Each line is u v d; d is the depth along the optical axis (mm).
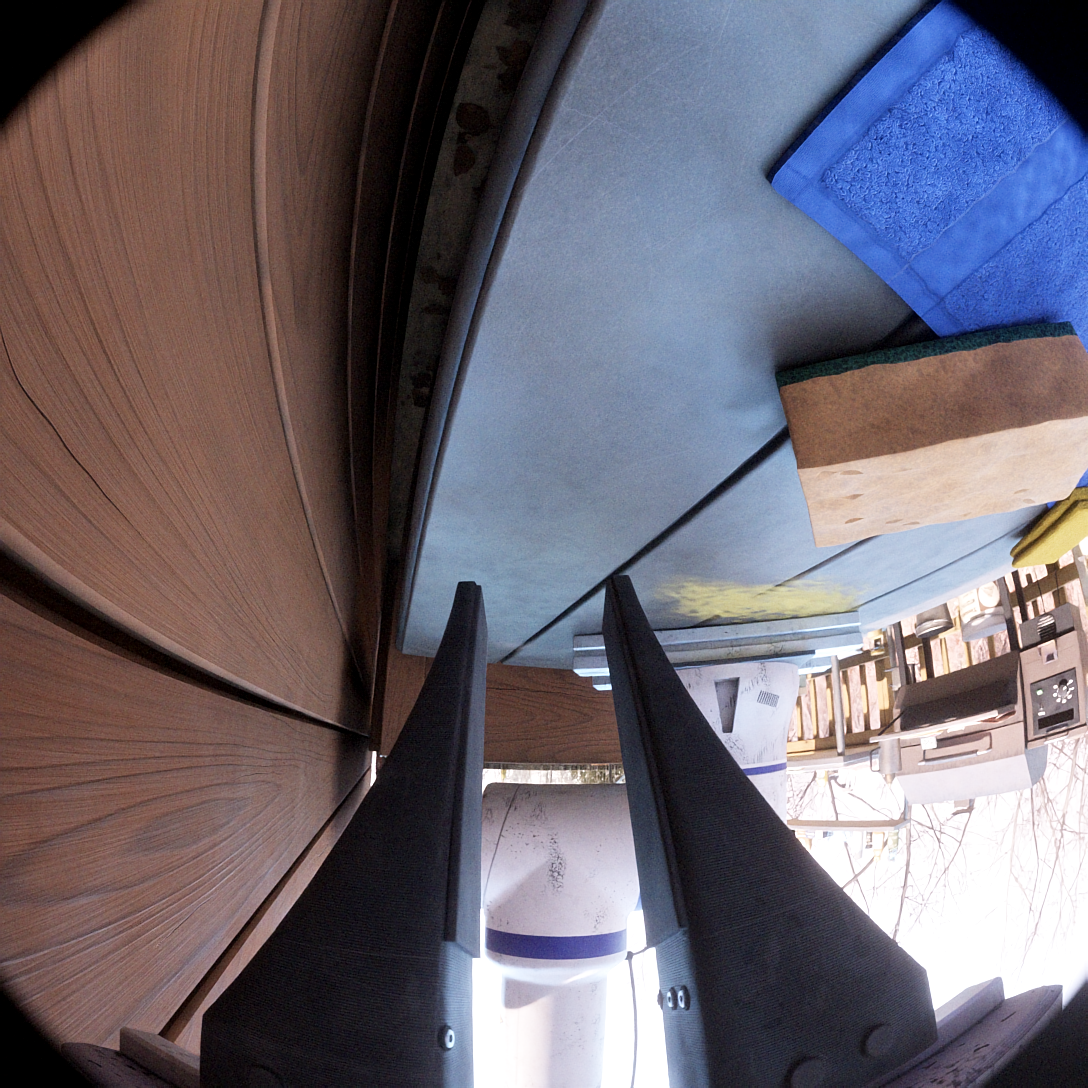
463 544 321
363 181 233
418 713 68
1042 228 59
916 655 7498
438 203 622
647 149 90
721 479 238
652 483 245
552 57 70
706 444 212
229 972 132
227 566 183
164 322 91
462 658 77
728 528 289
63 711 65
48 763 56
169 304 90
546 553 332
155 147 50
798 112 69
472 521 290
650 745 63
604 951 358
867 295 121
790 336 146
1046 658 963
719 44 56
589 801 459
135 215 58
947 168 62
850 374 141
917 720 1495
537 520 287
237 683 213
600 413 196
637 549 322
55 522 63
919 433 121
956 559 321
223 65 51
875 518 170
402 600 469
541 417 200
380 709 1773
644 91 74
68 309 50
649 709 68
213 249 102
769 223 106
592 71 70
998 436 103
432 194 604
